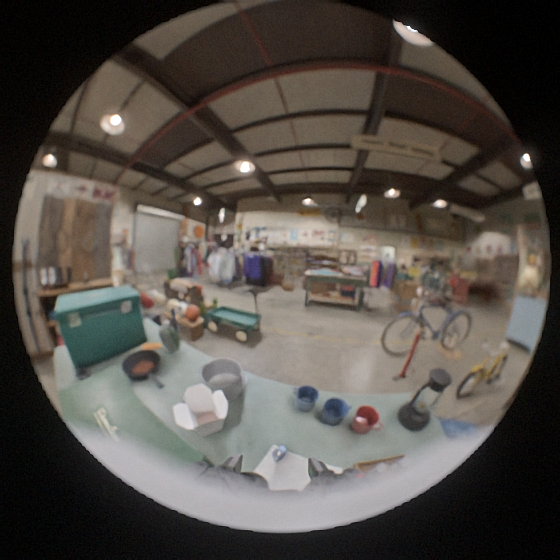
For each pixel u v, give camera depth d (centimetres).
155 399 29.4
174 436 15.2
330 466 15.4
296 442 25.1
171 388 37.7
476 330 124.5
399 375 107.1
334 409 36.7
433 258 507.9
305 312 318.0
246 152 378.4
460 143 123.2
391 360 136.7
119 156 215.9
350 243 656.2
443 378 19.4
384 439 19.6
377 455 14.9
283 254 714.5
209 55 68.3
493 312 147.9
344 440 23.7
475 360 68.6
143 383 33.7
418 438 13.9
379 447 17.4
